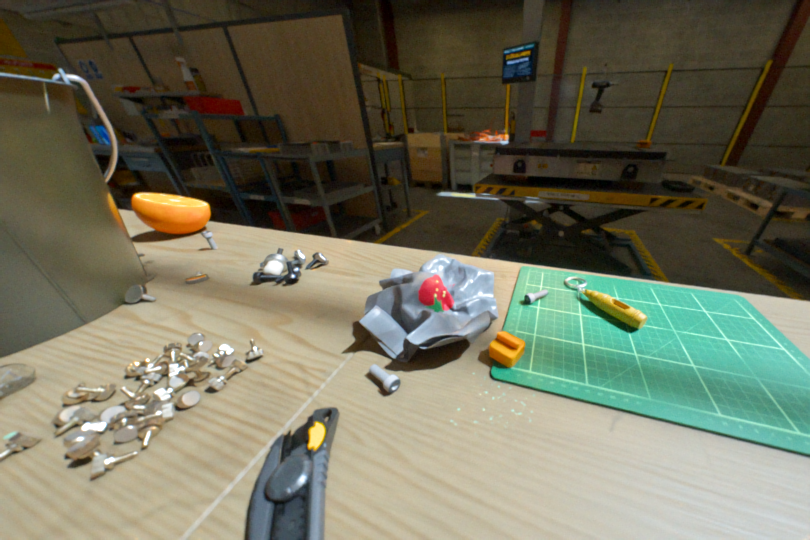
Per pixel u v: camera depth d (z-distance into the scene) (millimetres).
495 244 2602
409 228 3075
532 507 155
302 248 471
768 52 7018
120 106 3114
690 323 295
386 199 4244
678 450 182
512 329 284
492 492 161
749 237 2920
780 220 3466
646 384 225
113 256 310
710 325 293
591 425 197
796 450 180
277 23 2188
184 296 338
